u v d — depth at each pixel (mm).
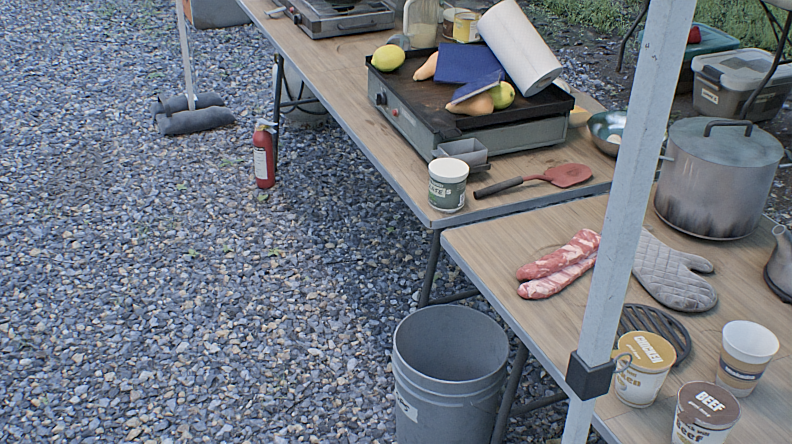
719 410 1219
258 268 2886
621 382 1349
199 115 3738
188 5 3769
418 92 2134
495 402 2066
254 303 2725
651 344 1341
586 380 1025
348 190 3365
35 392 2338
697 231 1766
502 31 2065
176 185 3360
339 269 2900
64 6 5205
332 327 2625
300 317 2669
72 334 2561
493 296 1606
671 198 1784
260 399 2357
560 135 2118
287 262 2928
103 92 4113
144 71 4351
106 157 3550
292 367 2465
